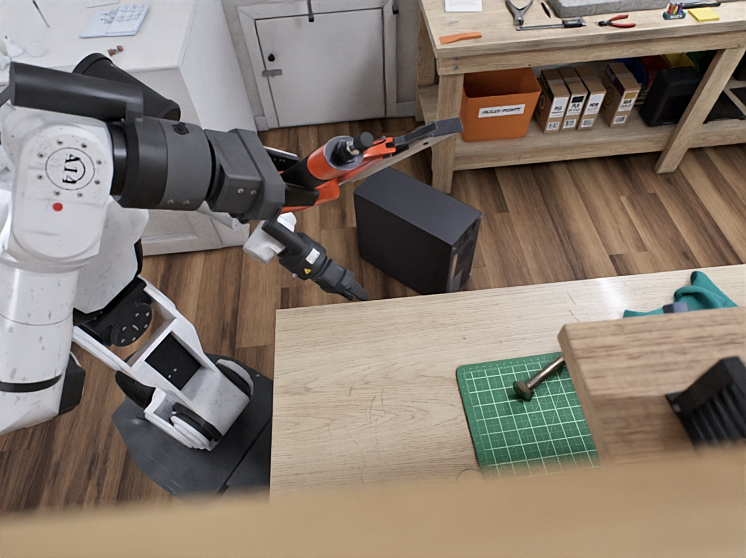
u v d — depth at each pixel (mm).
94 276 780
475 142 2323
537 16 1850
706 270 1022
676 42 1846
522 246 2222
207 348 1996
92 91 414
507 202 2385
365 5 2296
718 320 330
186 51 1678
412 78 2636
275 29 2350
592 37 1768
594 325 332
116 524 52
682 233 2219
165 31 1694
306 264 1069
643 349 320
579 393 318
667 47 1860
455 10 1895
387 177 1926
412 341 959
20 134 390
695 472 52
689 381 306
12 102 392
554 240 2233
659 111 2242
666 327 329
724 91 2454
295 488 811
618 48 1846
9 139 410
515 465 810
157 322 2081
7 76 1575
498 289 1020
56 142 376
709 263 2116
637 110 2401
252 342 2002
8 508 1671
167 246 2239
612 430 291
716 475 52
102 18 1754
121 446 1777
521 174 2494
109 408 1865
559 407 863
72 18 1785
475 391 888
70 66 1542
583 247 2201
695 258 2135
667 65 2484
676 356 316
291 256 1056
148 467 1561
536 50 1825
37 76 389
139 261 901
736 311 333
